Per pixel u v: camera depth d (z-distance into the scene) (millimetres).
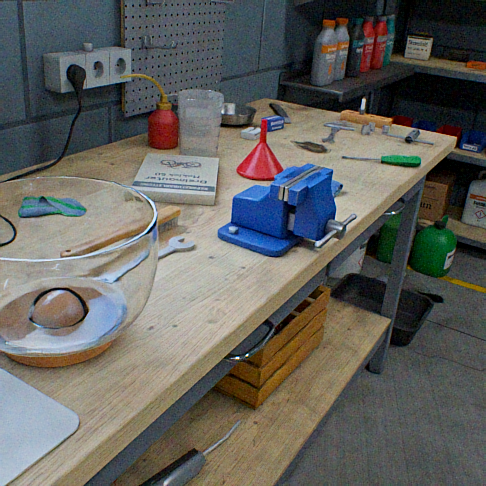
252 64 2002
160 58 1540
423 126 3227
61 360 683
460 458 1811
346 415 1947
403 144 1695
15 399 629
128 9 1390
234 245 1014
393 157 1495
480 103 3228
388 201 1308
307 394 1658
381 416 1955
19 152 1265
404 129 1859
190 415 1548
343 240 1099
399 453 1811
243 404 1596
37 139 1297
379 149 1629
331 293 2476
